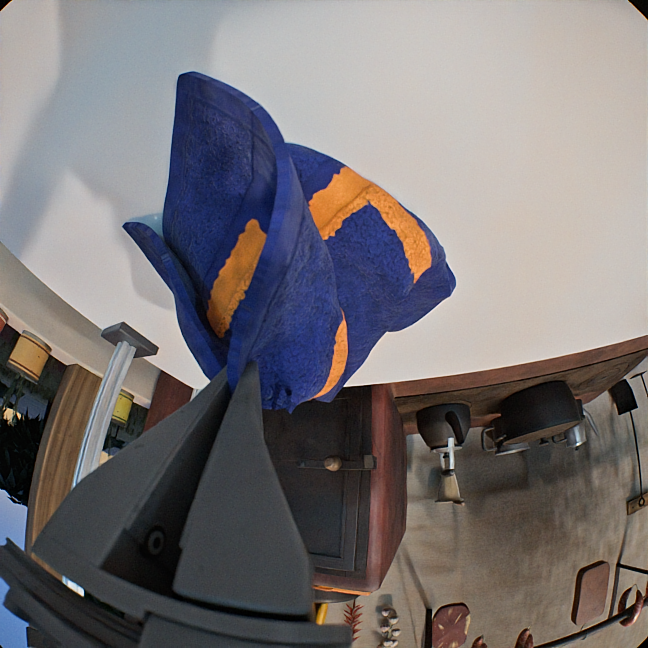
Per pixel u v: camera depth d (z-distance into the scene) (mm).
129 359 256
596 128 54
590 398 702
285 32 56
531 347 221
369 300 134
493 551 637
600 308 156
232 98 64
